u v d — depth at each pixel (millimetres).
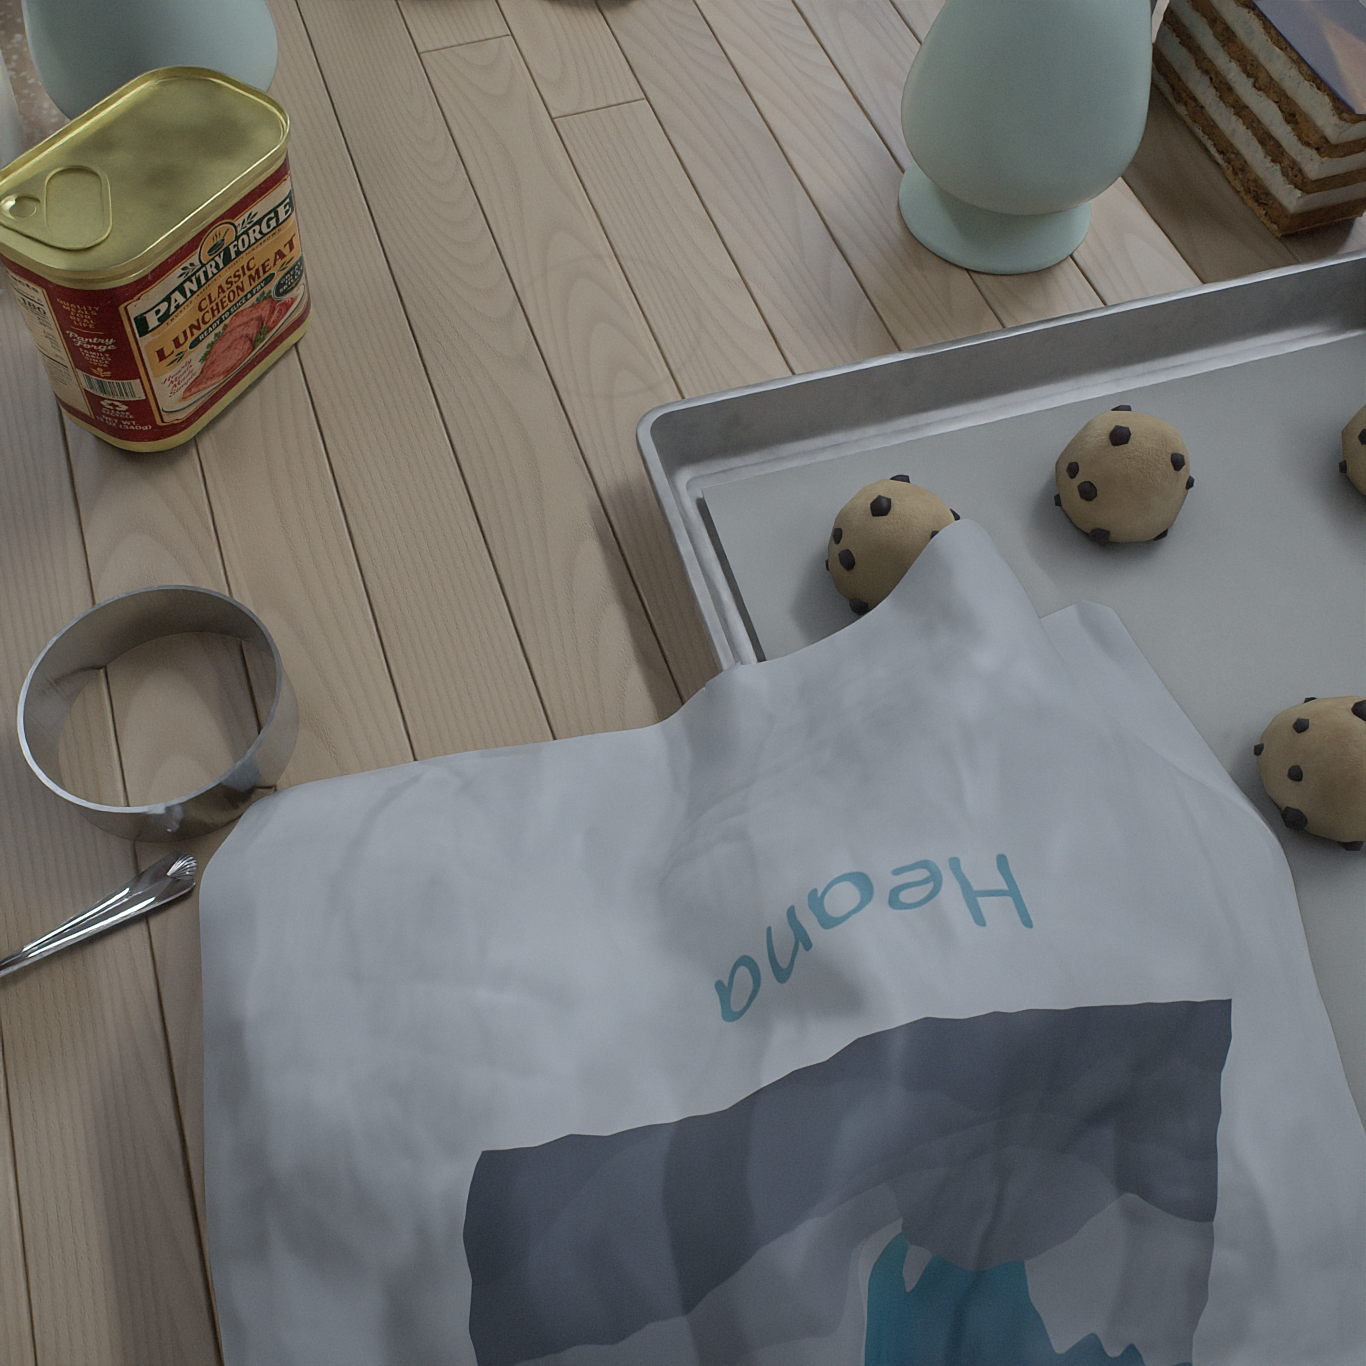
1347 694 407
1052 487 445
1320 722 367
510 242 503
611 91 549
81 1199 331
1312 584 428
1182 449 413
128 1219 329
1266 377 471
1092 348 464
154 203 390
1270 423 461
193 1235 328
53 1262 324
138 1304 320
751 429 445
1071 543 434
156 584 423
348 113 539
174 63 453
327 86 548
